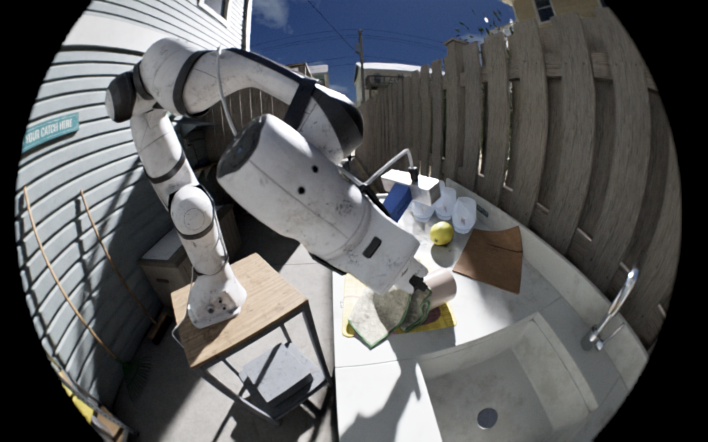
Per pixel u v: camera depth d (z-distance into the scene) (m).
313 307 1.542
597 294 0.211
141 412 0.370
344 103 0.227
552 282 0.383
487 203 0.725
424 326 0.375
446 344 0.327
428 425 0.186
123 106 0.176
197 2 1.210
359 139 0.257
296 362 0.876
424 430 0.179
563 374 0.178
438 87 1.211
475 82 0.816
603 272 0.259
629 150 0.143
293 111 0.220
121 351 0.645
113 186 0.894
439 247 0.637
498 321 0.344
